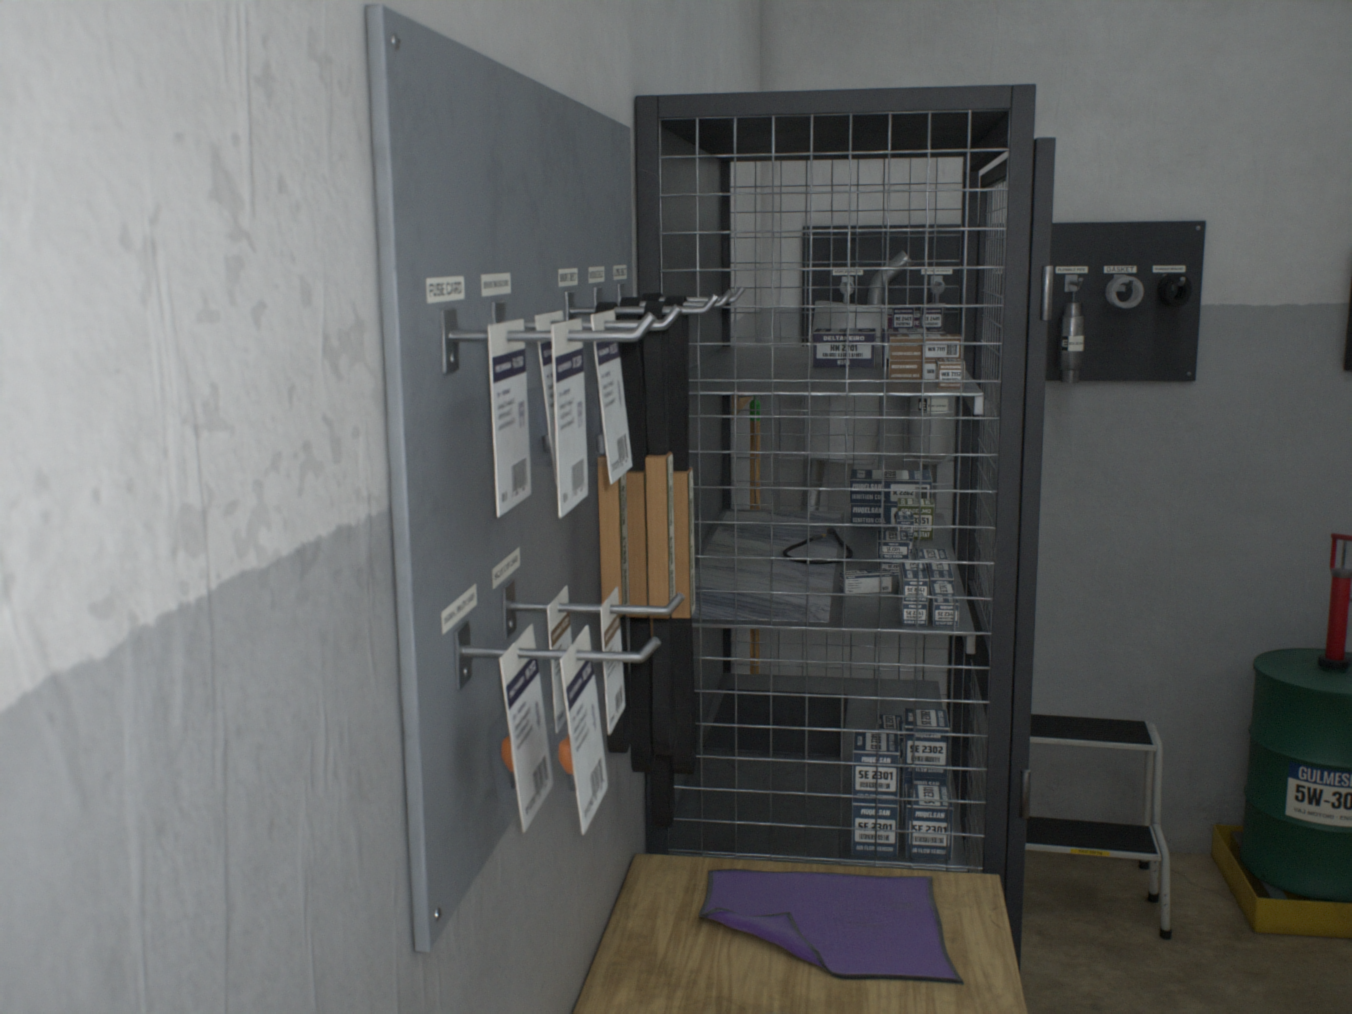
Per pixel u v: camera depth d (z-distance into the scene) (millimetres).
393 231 843
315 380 760
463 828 1011
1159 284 3569
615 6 1612
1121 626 3815
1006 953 1567
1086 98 3561
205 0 628
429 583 923
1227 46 3484
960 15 3570
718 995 1486
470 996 1085
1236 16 3467
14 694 496
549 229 1247
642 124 1746
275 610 714
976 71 3591
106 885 559
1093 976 3257
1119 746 3560
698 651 2388
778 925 1621
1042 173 1687
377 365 856
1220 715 3820
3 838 491
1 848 490
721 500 2718
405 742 909
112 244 555
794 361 2306
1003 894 1872
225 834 663
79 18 529
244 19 667
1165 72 3519
